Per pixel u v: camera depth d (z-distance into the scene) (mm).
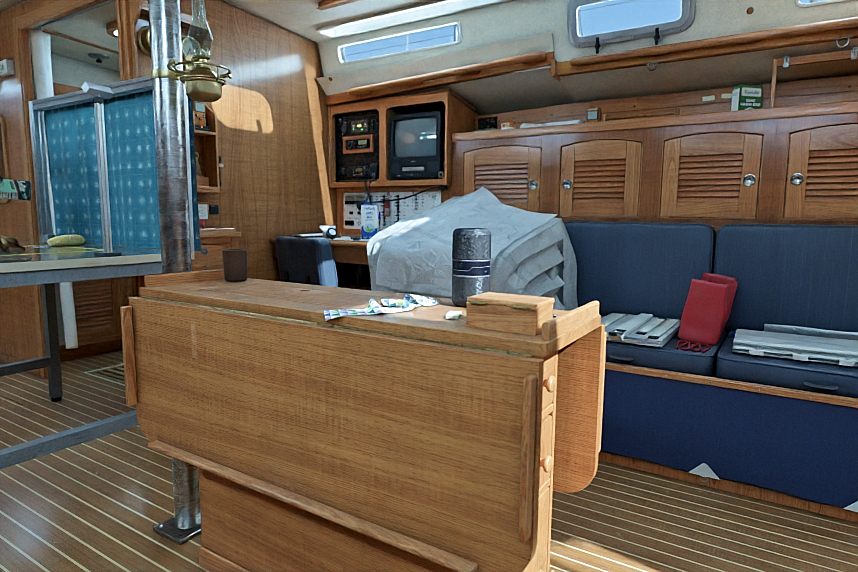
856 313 2060
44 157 2606
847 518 1712
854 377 1673
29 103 2563
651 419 1976
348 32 3073
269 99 3004
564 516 1722
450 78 2878
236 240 2681
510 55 2681
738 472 1844
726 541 1597
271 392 1135
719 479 1876
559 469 1161
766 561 1506
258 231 3010
